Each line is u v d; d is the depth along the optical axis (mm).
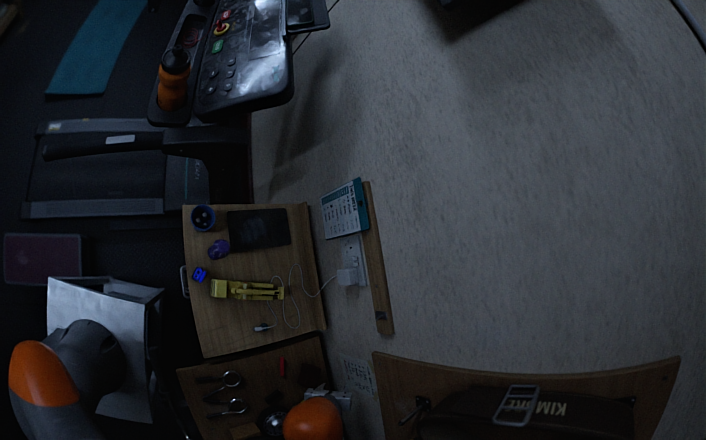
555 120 281
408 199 540
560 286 283
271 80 450
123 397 348
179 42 472
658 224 143
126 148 367
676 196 111
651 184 153
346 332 731
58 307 291
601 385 170
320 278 840
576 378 214
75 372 191
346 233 667
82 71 775
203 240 604
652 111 130
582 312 244
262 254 712
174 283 1146
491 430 316
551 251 301
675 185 112
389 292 588
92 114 882
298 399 661
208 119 460
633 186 181
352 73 677
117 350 383
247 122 1498
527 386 278
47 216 564
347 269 653
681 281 93
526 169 334
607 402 136
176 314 1103
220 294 544
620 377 145
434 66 458
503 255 371
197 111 438
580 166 256
